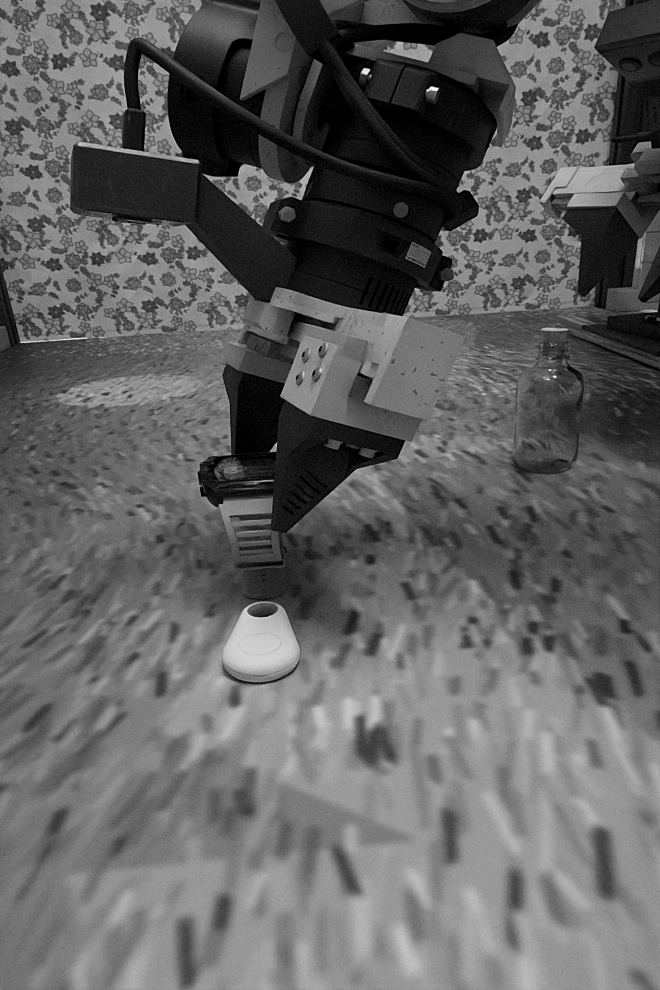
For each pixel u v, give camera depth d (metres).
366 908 0.184
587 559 0.356
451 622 0.308
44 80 1.003
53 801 0.224
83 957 0.176
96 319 1.152
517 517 0.407
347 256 0.277
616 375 0.717
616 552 0.361
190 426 0.625
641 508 0.410
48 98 1.012
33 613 0.335
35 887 0.195
